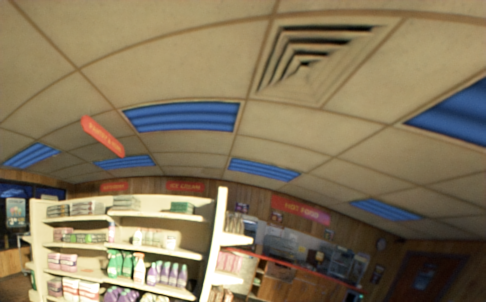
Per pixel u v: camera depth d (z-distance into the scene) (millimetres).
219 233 961
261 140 967
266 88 395
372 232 1120
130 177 3328
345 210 1281
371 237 1162
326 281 1680
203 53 319
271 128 732
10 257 3024
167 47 329
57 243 1737
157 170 2765
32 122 1083
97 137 1213
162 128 1294
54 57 386
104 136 1289
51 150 1855
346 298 1643
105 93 788
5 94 593
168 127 1254
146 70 523
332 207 1470
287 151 922
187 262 1540
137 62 461
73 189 4027
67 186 3798
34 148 1695
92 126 1094
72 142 1696
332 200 1283
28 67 416
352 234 1421
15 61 346
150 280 1427
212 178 2604
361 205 891
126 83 667
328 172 822
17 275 3297
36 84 583
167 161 2259
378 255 1149
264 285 2359
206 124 1042
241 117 767
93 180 3721
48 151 1873
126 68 517
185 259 1538
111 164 2599
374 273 1291
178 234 1477
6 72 403
